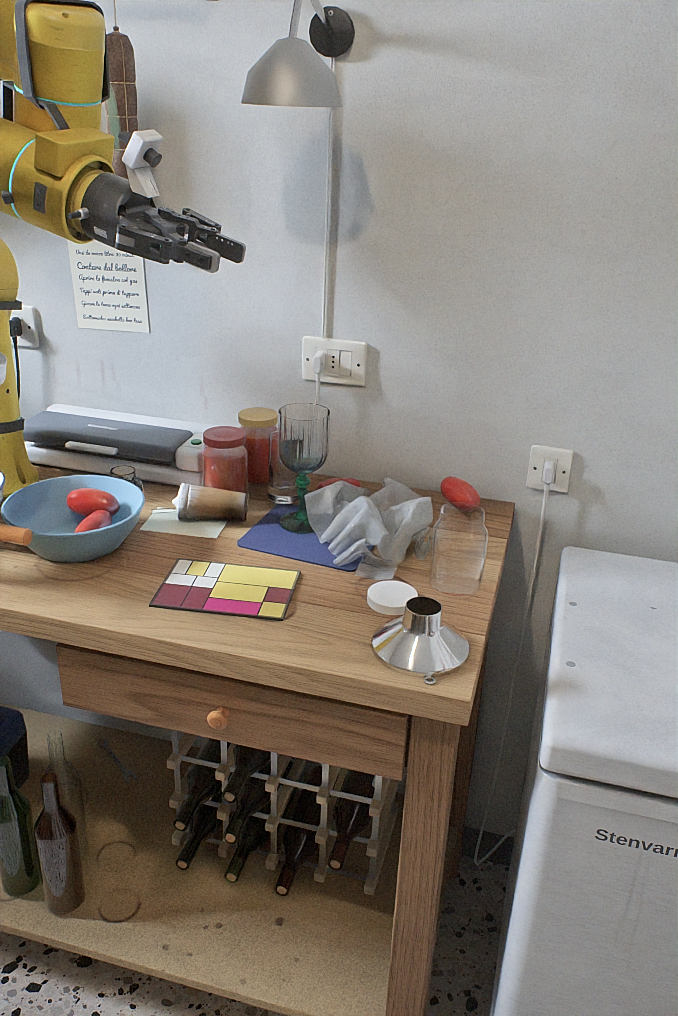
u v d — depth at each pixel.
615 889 1.126
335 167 1.434
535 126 1.330
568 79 1.293
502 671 1.745
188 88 1.446
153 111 1.477
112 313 1.651
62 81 0.996
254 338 1.596
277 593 1.262
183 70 1.436
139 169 0.940
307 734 1.188
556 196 1.362
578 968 1.200
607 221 1.357
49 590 1.256
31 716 2.107
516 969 1.236
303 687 1.125
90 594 1.250
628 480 1.516
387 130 1.389
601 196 1.345
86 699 1.274
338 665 1.119
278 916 1.628
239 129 1.450
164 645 1.160
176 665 1.168
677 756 1.031
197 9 1.392
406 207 1.430
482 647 1.167
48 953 1.709
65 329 1.695
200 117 1.460
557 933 1.184
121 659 1.224
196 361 1.647
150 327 1.644
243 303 1.574
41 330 1.710
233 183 1.490
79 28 0.971
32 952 1.709
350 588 1.290
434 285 1.469
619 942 1.160
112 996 1.634
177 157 1.498
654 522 1.535
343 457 1.646
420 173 1.402
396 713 1.140
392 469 1.629
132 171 0.934
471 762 1.761
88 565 1.324
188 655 1.155
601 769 1.051
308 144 1.431
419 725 1.138
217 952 1.557
